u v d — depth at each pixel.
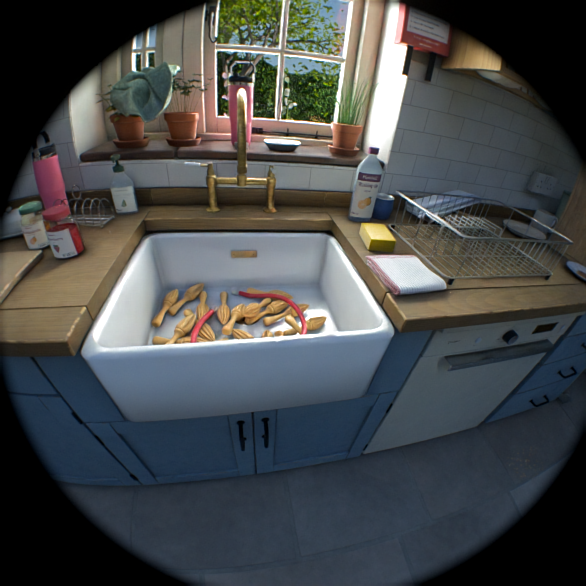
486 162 0.991
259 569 0.795
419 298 0.570
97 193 0.785
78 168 0.733
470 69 0.650
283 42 0.872
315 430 0.829
